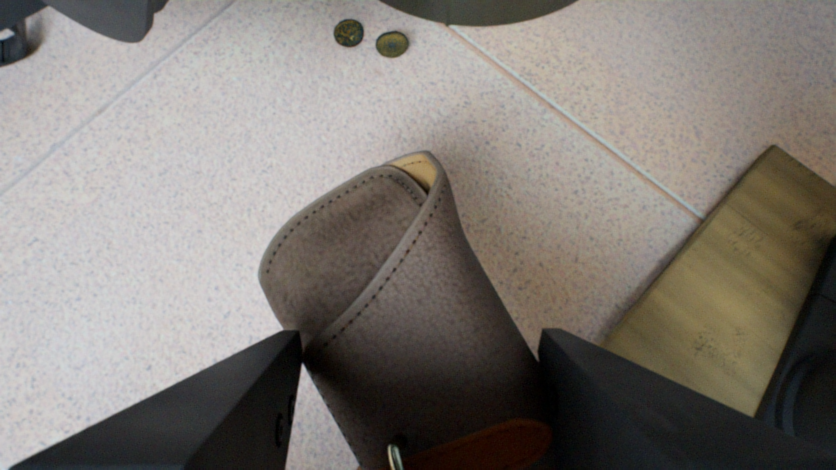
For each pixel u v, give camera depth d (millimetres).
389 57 375
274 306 195
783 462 89
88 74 377
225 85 373
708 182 347
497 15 365
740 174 348
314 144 359
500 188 349
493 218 343
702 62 371
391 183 201
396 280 171
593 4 385
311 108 367
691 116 360
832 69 368
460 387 167
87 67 379
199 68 377
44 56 382
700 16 381
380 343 171
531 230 340
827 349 292
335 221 199
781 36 375
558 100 365
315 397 315
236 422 115
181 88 373
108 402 317
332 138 360
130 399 317
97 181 355
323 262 190
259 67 376
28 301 334
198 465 94
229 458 110
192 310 330
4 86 376
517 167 352
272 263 202
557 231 340
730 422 104
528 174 351
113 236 344
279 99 369
